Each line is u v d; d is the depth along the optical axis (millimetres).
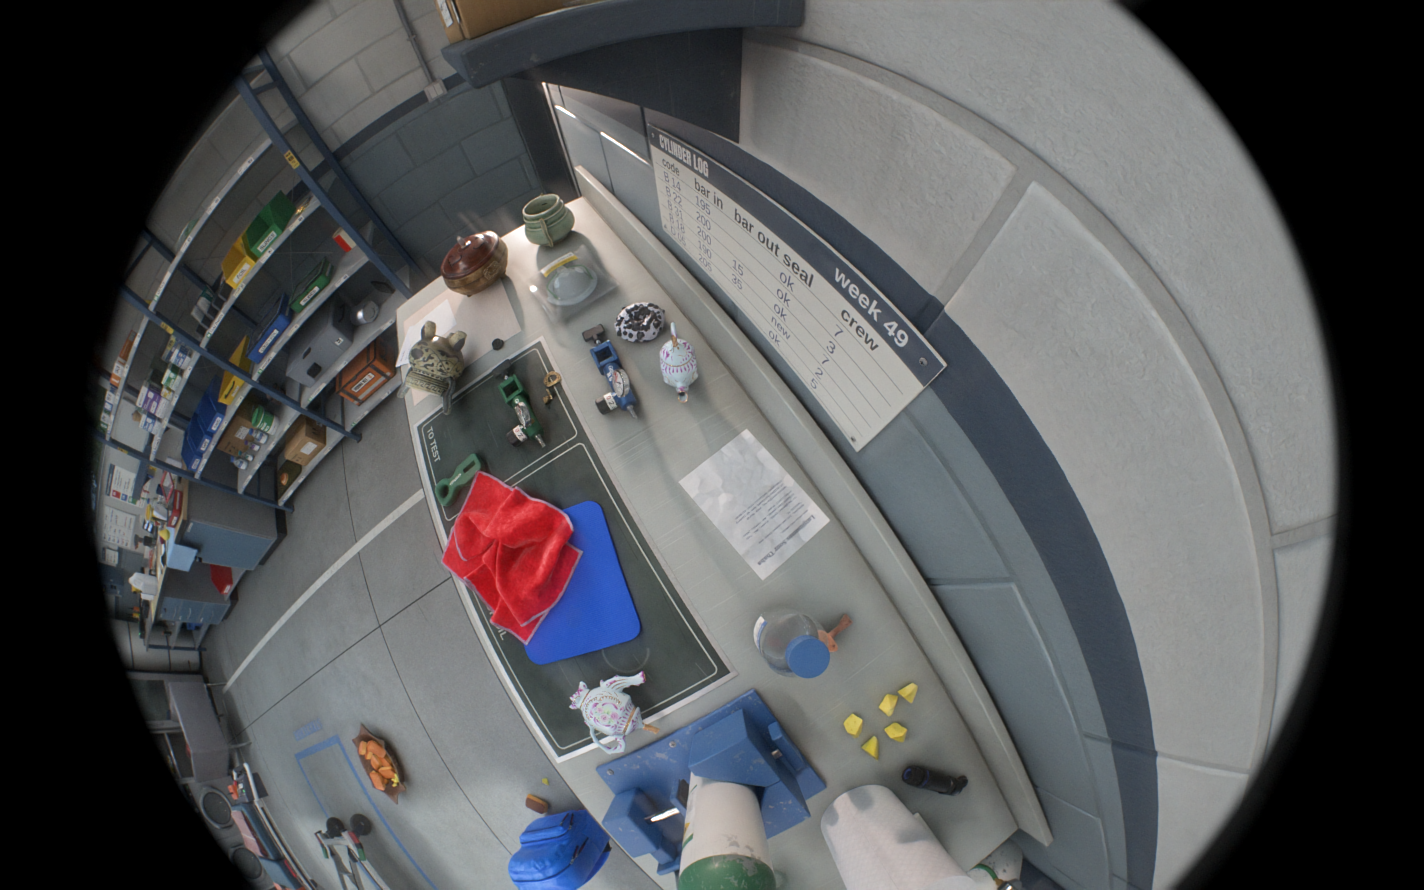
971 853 316
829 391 384
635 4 77
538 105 943
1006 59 56
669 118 297
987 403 207
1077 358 128
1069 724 215
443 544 487
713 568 481
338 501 1421
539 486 513
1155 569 112
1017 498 217
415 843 875
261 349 726
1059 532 187
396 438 1518
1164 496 100
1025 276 132
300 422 1231
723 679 438
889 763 393
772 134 214
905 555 394
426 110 716
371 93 474
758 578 476
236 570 1105
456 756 1090
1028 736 294
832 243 252
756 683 437
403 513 1406
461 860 885
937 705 416
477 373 572
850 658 443
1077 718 204
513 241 675
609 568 476
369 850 772
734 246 370
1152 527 111
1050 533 196
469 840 940
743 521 497
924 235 176
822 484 483
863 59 111
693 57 153
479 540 480
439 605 1292
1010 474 215
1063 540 186
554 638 449
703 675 440
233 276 421
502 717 1166
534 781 1084
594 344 580
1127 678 139
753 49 153
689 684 437
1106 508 143
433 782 1030
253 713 917
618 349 576
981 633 335
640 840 300
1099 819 153
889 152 152
